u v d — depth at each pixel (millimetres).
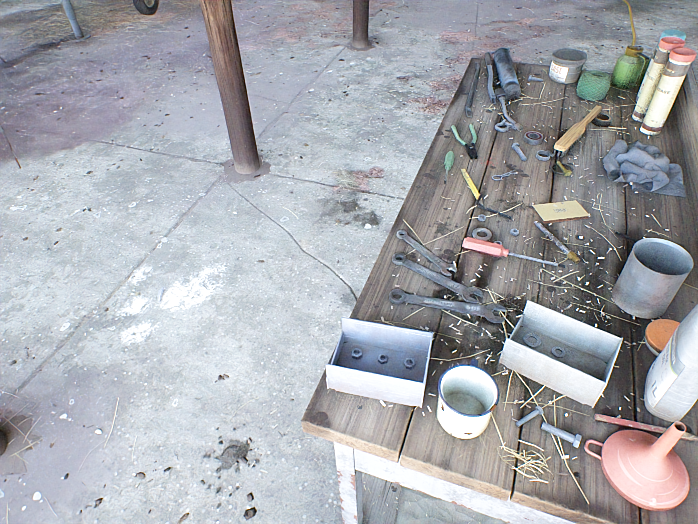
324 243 2361
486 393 813
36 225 2525
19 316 2086
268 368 1863
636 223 1175
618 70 1647
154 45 4263
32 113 3416
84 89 3669
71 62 4048
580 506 725
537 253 1111
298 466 1592
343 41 4195
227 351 1925
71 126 3266
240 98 2489
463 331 960
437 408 820
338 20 4579
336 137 3066
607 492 738
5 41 4441
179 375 1853
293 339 1958
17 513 1513
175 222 2510
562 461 773
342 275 2204
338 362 909
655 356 907
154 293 2159
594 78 1574
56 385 1837
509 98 1628
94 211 2595
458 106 1621
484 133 1493
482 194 1241
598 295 1017
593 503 728
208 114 3332
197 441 1663
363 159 2878
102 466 1611
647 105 1475
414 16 4596
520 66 1829
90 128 3239
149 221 2521
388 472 940
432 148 1441
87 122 3299
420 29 4352
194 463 1609
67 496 1545
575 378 815
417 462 783
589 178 1311
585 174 1325
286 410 1736
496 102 1633
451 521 1269
